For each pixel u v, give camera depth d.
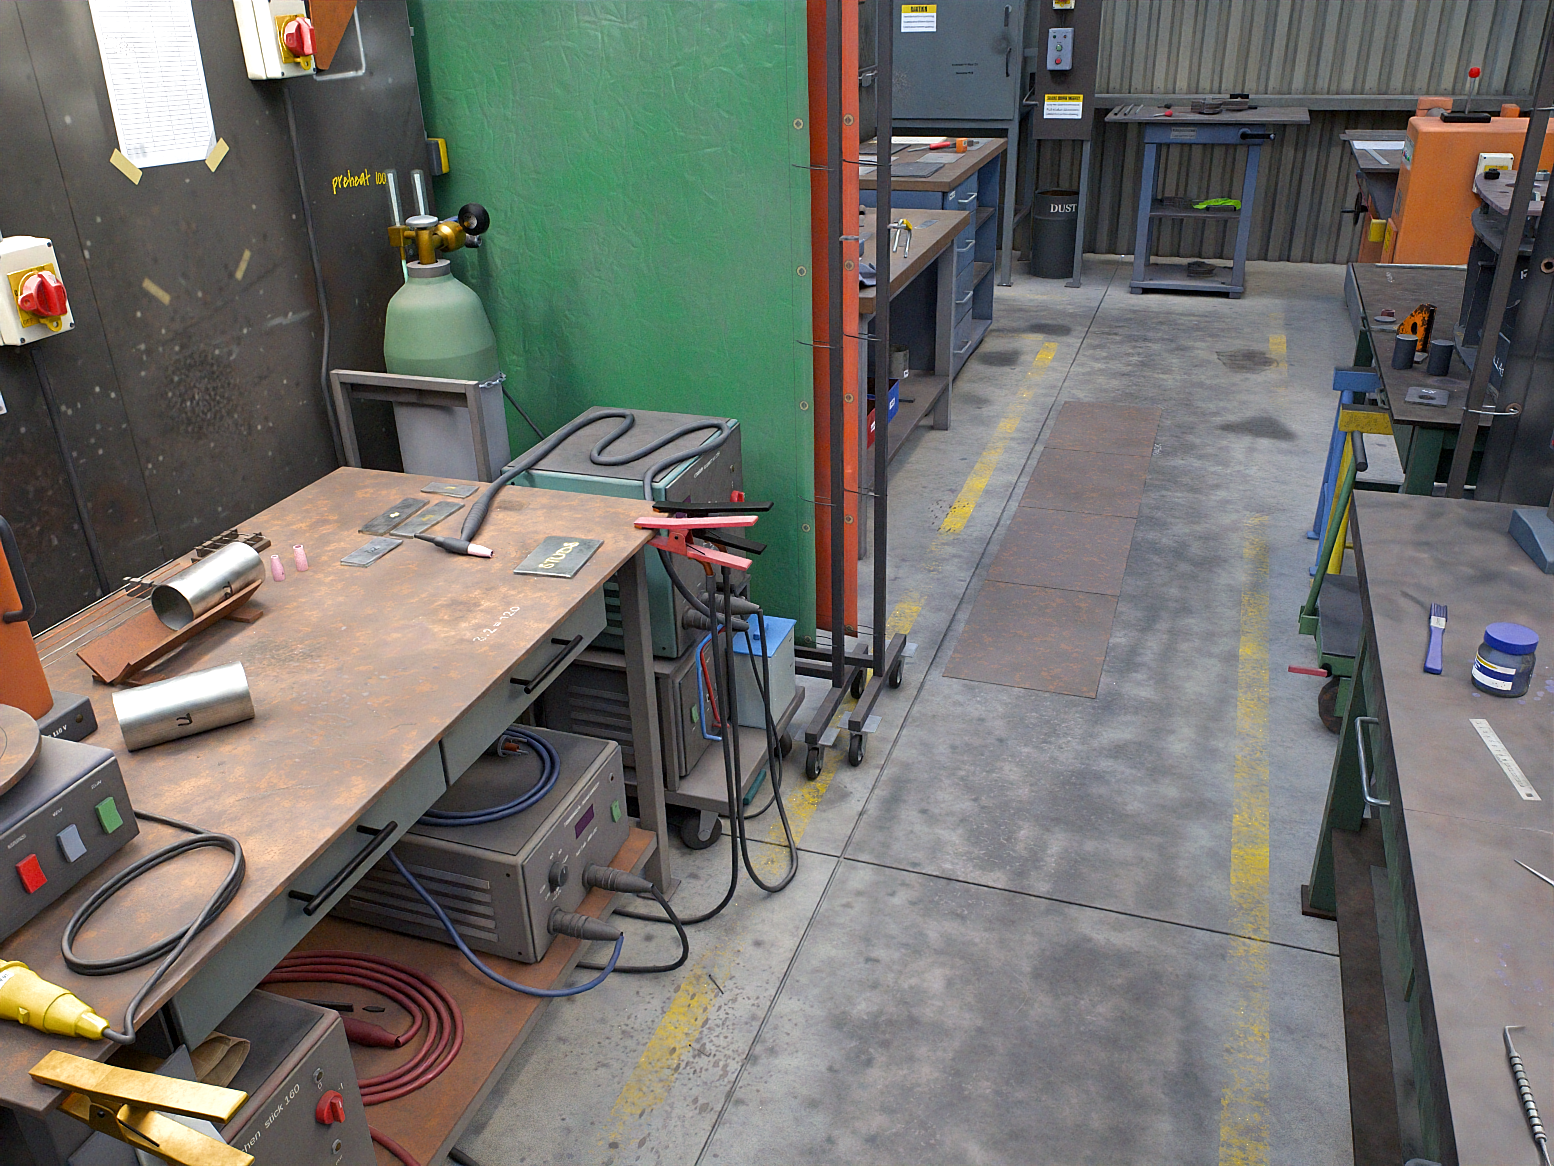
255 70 2.203
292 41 2.174
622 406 2.922
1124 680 3.297
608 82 2.605
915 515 4.308
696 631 2.594
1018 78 6.763
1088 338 6.225
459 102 2.718
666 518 2.151
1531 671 1.656
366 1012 2.092
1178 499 4.372
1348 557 3.922
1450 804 1.405
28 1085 1.101
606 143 2.661
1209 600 3.689
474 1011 2.088
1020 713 3.167
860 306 3.607
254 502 2.361
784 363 2.745
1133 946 2.415
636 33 2.546
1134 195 7.757
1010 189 7.022
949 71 6.842
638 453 2.469
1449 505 2.150
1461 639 1.736
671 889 2.591
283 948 1.452
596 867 2.297
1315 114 7.228
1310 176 7.371
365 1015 2.086
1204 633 3.512
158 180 2.059
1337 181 7.346
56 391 1.925
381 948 2.228
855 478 2.888
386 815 1.614
